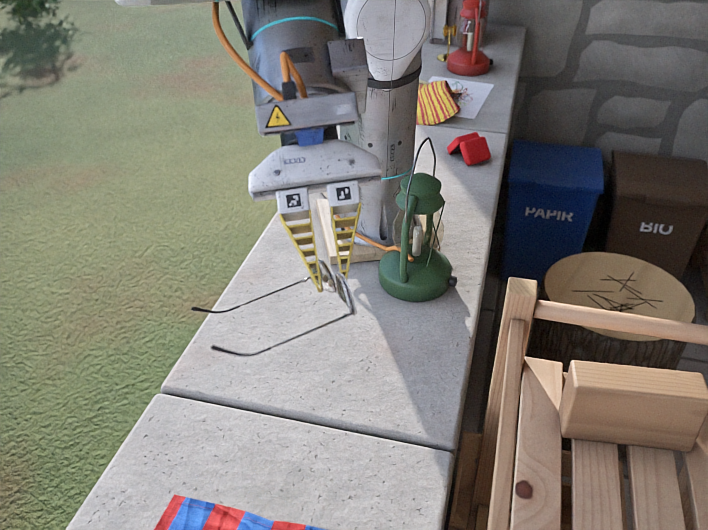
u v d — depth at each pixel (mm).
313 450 828
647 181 2125
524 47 2272
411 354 966
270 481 792
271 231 1223
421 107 1649
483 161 1448
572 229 2232
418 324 1019
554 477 726
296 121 602
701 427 731
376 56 968
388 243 1152
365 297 1070
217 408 882
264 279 1107
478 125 1595
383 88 1004
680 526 680
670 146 2351
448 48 1949
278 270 1127
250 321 1022
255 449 829
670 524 681
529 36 2251
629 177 2146
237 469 805
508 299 795
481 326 2235
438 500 772
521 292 790
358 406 886
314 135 639
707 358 2117
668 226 2140
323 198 1319
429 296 1057
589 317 792
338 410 881
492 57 1978
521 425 784
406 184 993
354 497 775
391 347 978
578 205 2174
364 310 1045
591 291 1706
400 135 1064
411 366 946
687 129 2293
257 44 669
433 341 988
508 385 718
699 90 2225
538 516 688
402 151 1084
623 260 1815
